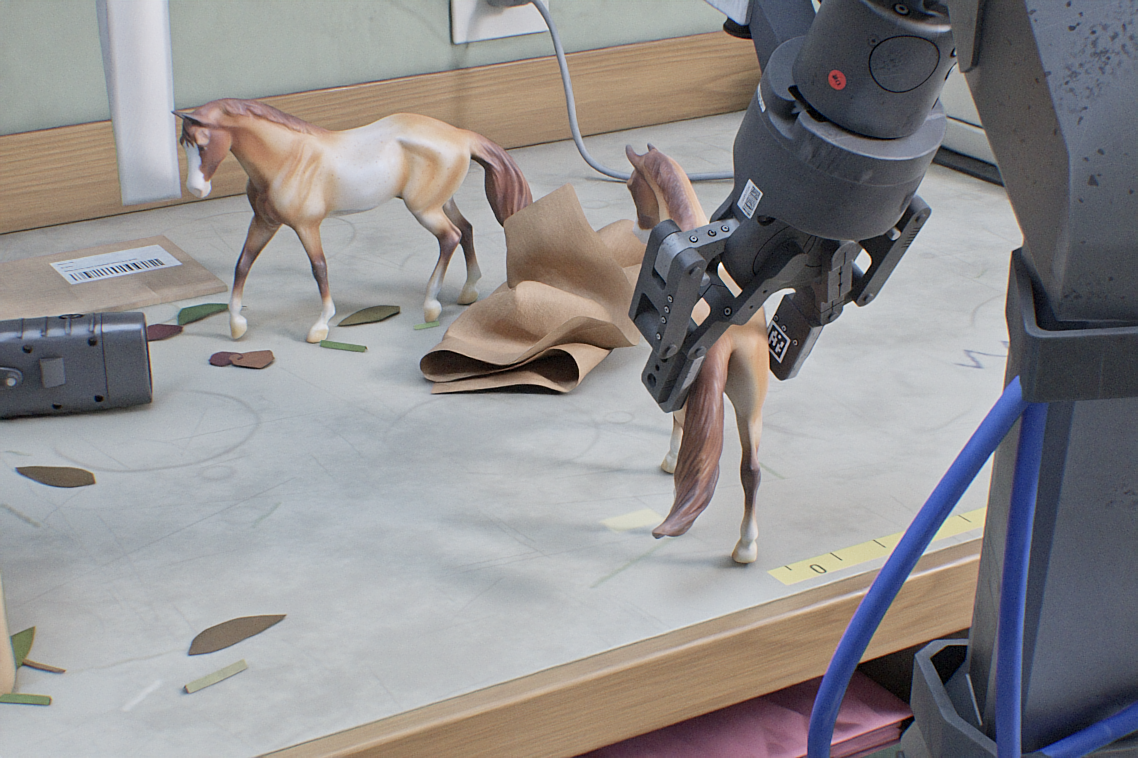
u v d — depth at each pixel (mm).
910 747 551
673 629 870
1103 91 420
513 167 1214
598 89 1619
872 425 1071
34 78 1399
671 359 856
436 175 1187
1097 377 434
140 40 1186
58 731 802
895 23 734
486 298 1167
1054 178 428
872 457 1033
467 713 810
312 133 1161
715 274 851
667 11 1639
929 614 924
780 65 788
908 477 1009
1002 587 466
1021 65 426
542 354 1124
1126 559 476
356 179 1170
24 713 815
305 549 948
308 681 835
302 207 1165
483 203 1462
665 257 802
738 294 900
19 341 1078
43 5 1386
